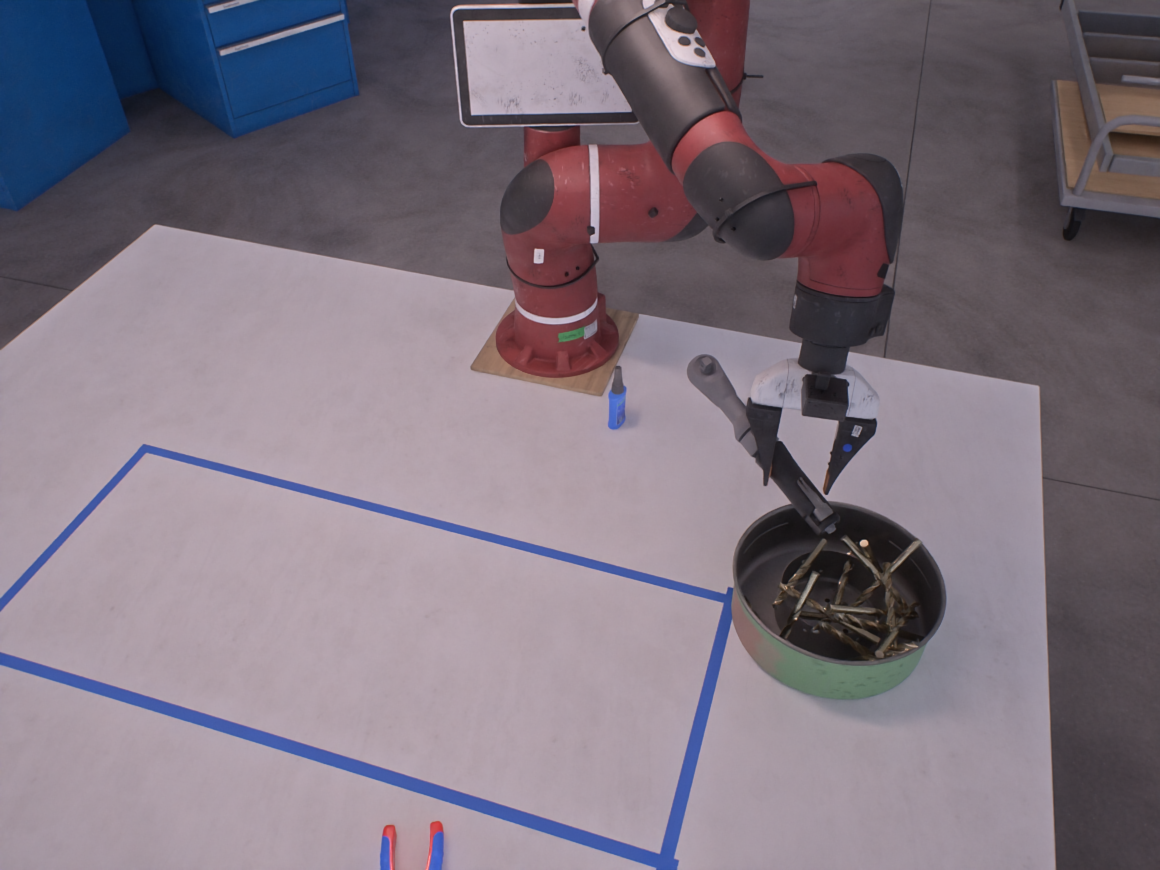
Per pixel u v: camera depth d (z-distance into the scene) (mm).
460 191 3508
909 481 1429
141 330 1713
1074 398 2655
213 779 1099
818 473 1443
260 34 3692
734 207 862
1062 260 3146
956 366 2759
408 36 4565
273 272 1843
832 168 902
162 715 1159
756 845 1039
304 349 1670
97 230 3327
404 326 1716
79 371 1631
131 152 3738
